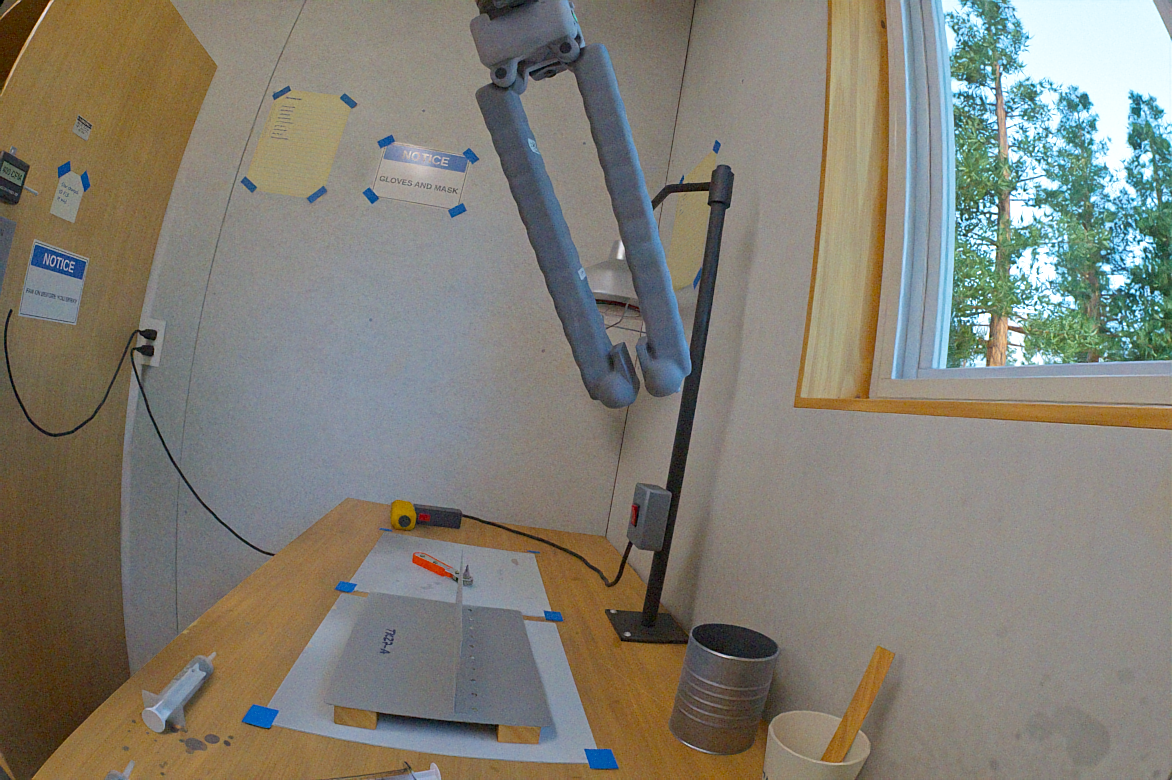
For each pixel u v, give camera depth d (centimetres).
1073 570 24.4
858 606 43.0
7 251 49.5
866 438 46.8
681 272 108.3
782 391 63.2
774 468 61.9
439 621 57.5
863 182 61.2
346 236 115.8
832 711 42.4
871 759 35.9
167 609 105.7
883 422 44.9
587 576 92.6
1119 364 33.3
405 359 119.6
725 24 104.4
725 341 82.0
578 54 36.4
